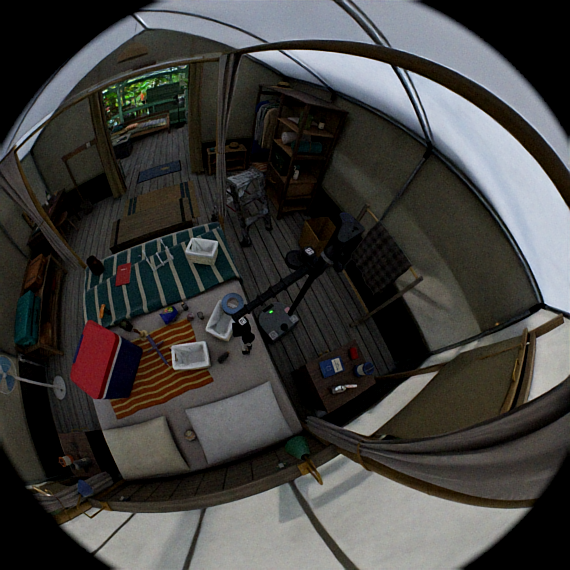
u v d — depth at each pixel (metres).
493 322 0.957
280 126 2.102
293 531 0.344
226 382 1.203
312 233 2.141
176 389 1.102
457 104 0.326
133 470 0.666
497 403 0.348
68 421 0.945
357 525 0.292
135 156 2.963
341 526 0.313
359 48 0.116
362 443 0.531
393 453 0.363
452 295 1.286
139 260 1.420
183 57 0.959
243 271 2.220
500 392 0.376
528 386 0.272
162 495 0.556
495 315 0.930
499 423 0.126
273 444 1.083
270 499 0.595
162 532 0.294
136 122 3.036
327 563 0.158
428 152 0.985
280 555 0.225
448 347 1.367
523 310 0.685
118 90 1.726
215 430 0.948
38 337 0.870
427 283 1.508
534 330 0.438
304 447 0.620
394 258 1.499
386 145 1.318
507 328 0.816
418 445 0.291
